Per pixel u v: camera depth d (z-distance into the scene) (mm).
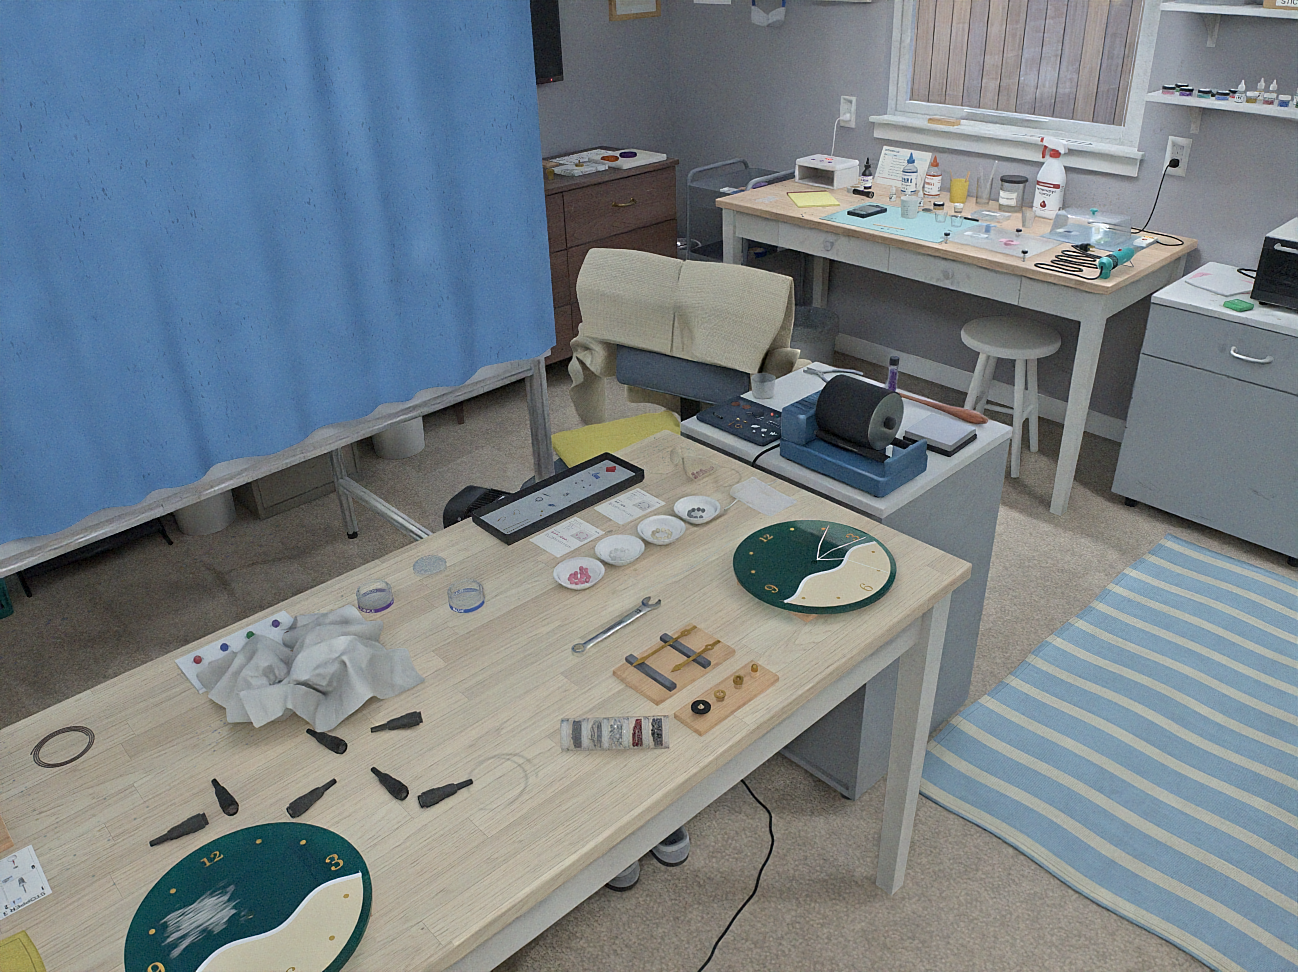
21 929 1021
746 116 4249
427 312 1767
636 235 4033
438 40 1604
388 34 1539
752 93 4180
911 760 1733
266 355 1563
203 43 1348
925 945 1819
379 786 1195
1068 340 3540
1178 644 2533
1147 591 2738
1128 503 3140
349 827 1140
